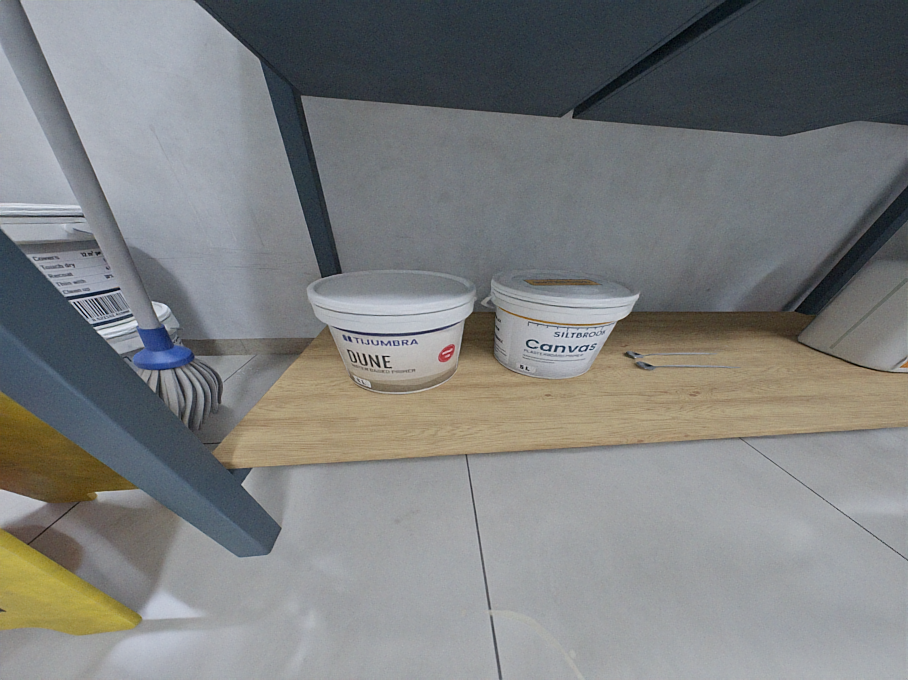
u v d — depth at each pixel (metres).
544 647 0.305
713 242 0.802
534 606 0.337
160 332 0.433
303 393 0.434
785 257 0.858
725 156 0.666
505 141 0.603
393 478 0.490
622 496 0.475
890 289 0.549
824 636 0.322
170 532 0.397
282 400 0.417
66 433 0.197
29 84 0.258
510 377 0.500
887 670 0.299
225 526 0.310
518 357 0.488
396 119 0.562
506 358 0.513
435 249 0.732
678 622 0.328
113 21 0.451
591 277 0.530
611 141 0.624
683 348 0.643
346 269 0.741
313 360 0.529
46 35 0.453
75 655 0.287
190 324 0.793
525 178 0.651
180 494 0.261
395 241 0.709
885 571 0.386
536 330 0.434
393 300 0.345
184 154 0.562
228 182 0.598
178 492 0.258
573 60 0.319
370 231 0.688
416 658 0.294
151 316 0.417
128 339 0.538
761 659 0.303
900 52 0.281
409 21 0.265
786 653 0.308
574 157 0.635
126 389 0.205
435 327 0.359
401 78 0.380
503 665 0.292
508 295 0.421
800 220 0.788
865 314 0.581
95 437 0.203
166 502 0.267
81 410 0.186
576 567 0.376
